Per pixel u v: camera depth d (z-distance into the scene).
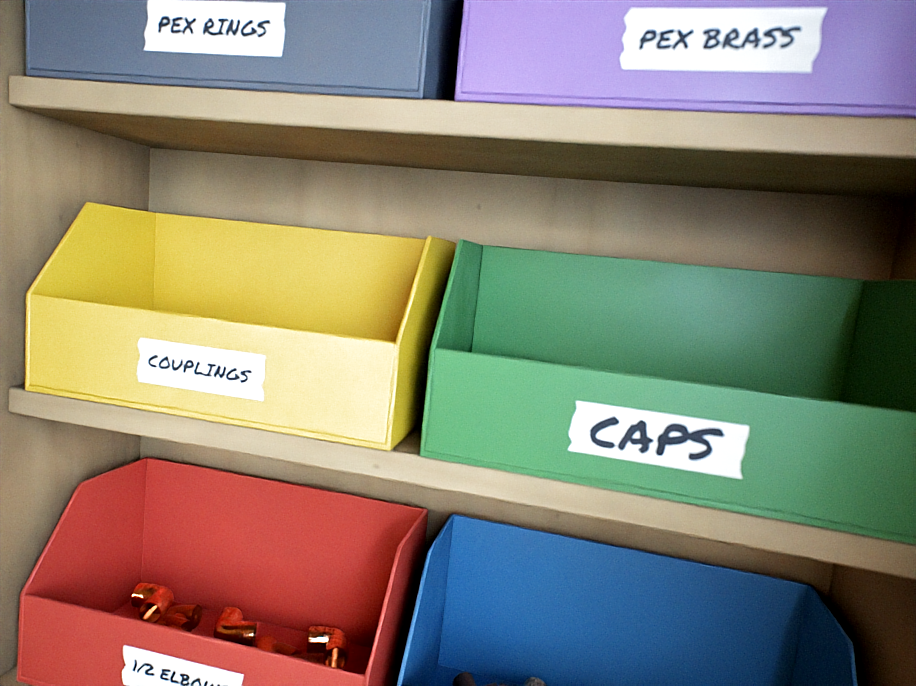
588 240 0.453
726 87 0.306
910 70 0.289
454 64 0.396
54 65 0.389
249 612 0.536
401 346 0.362
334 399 0.371
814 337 0.414
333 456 0.377
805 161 0.321
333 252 0.483
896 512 0.310
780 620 0.439
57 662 0.439
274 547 0.524
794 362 0.418
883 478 0.310
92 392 0.409
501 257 0.455
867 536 0.315
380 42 0.342
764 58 0.301
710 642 0.451
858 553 0.317
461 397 0.353
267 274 0.498
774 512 0.323
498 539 0.479
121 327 0.399
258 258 0.498
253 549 0.528
